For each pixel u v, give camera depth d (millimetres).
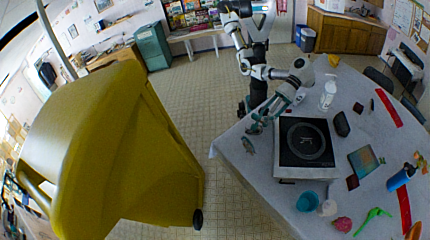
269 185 672
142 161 566
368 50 2247
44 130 371
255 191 693
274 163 635
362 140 673
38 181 404
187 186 1068
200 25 2637
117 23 2372
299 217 534
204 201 1328
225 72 2597
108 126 391
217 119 1961
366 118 756
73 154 266
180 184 950
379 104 789
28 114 3128
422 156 327
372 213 360
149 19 2594
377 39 1964
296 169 593
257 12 810
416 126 511
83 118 346
